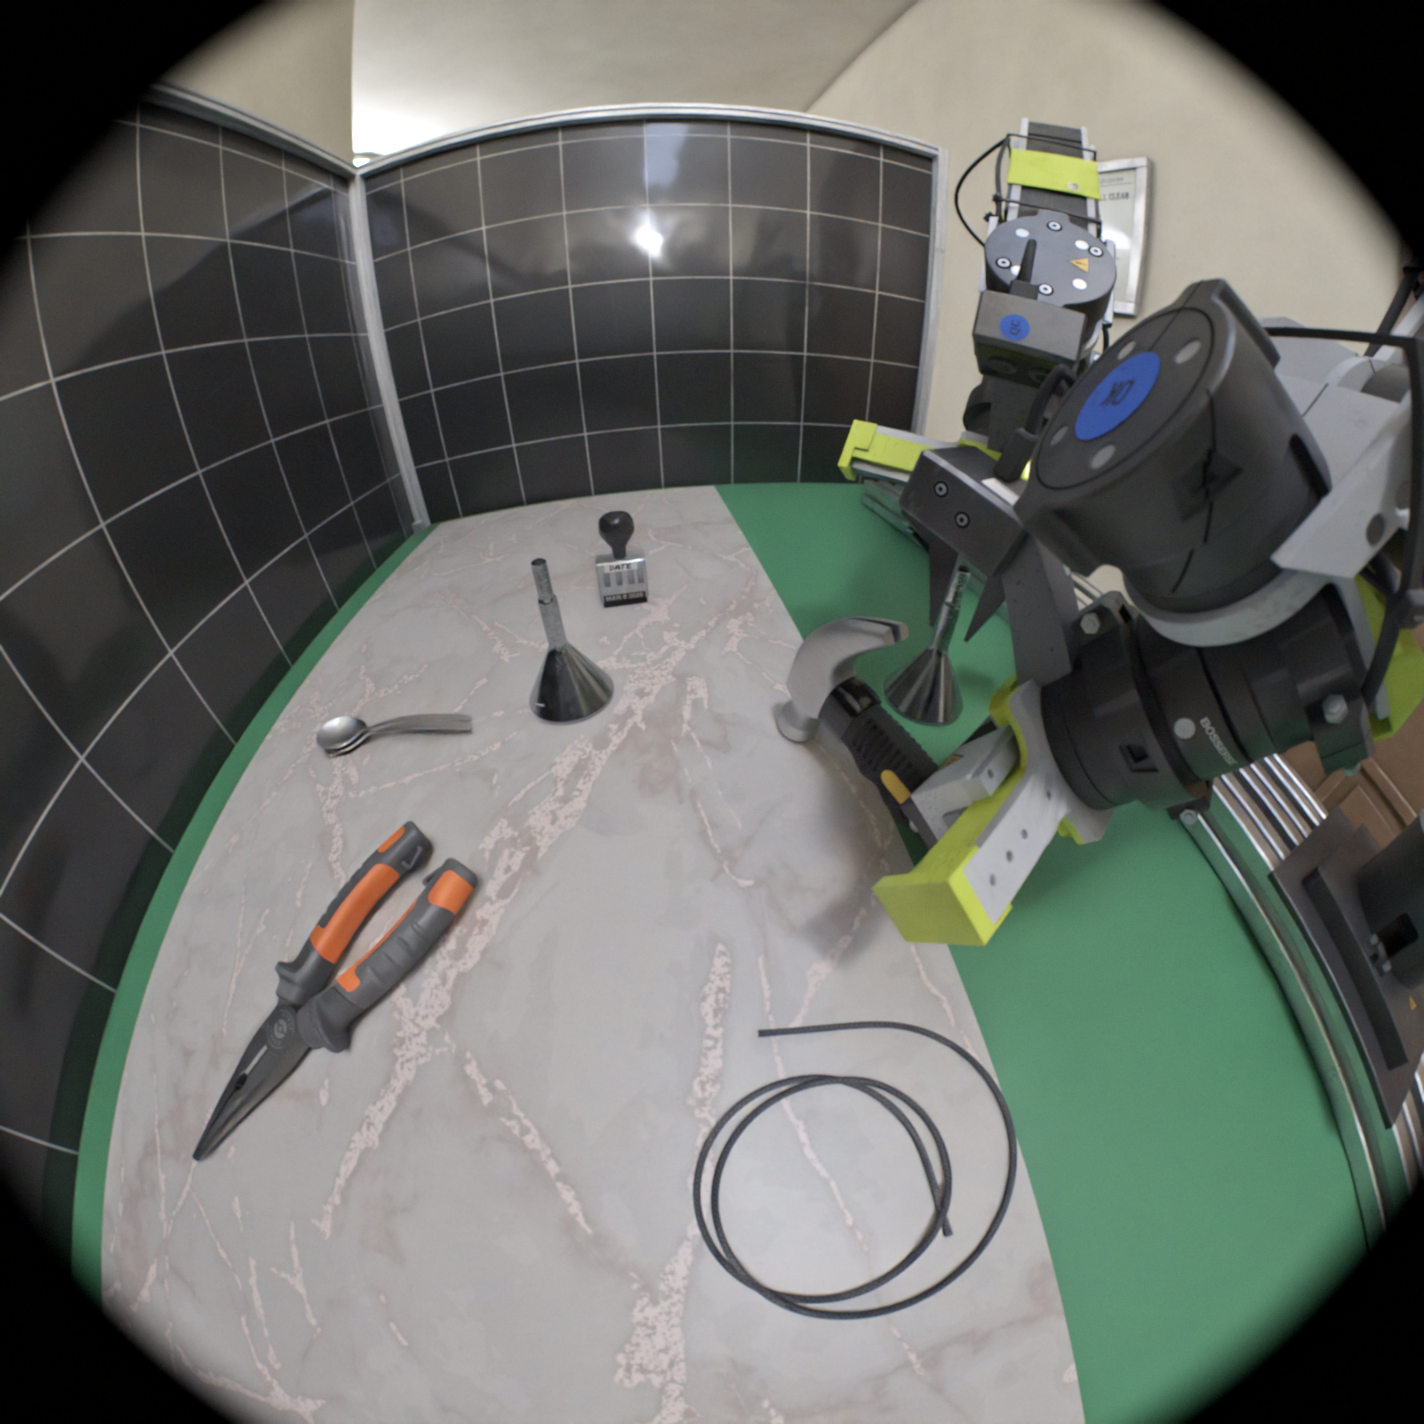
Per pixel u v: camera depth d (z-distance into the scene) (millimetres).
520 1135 132
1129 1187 87
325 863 221
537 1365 59
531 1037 164
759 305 552
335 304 356
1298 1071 82
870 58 486
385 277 407
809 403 674
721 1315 81
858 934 198
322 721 318
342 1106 126
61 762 117
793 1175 123
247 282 202
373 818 248
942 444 211
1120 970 165
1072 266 102
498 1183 116
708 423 684
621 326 553
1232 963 146
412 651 388
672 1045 165
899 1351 61
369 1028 156
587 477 718
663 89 785
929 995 173
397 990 172
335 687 353
